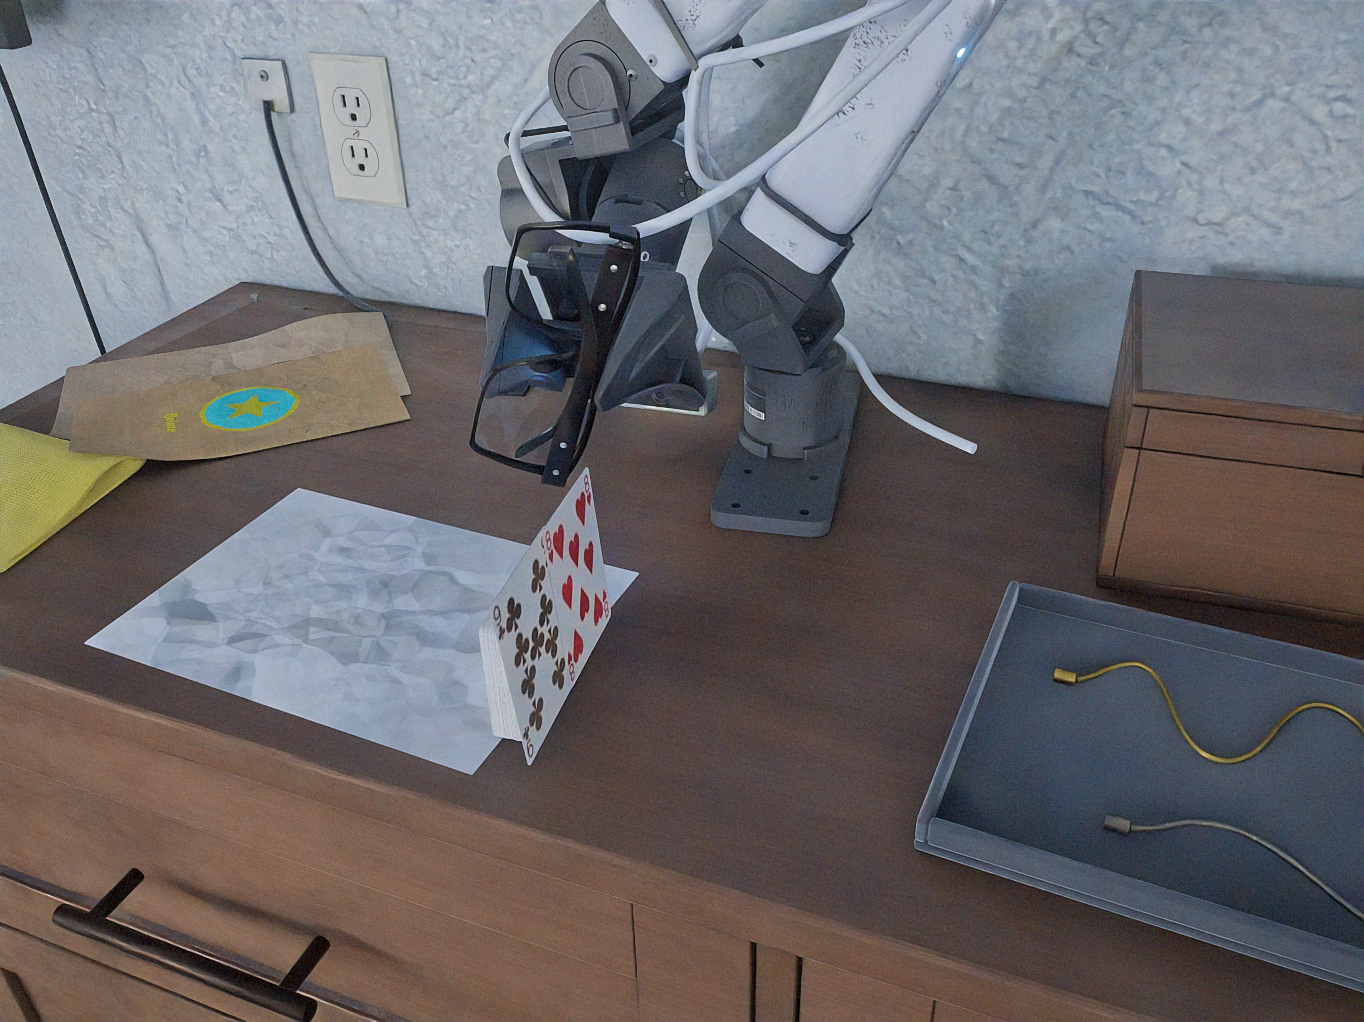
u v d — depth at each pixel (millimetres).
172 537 697
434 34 864
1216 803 494
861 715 553
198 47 949
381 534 694
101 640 615
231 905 672
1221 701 547
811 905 462
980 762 518
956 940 446
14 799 709
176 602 642
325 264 989
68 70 1012
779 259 668
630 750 537
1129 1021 418
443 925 597
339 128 930
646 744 540
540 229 540
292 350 908
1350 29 652
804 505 690
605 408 596
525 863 509
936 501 710
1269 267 728
